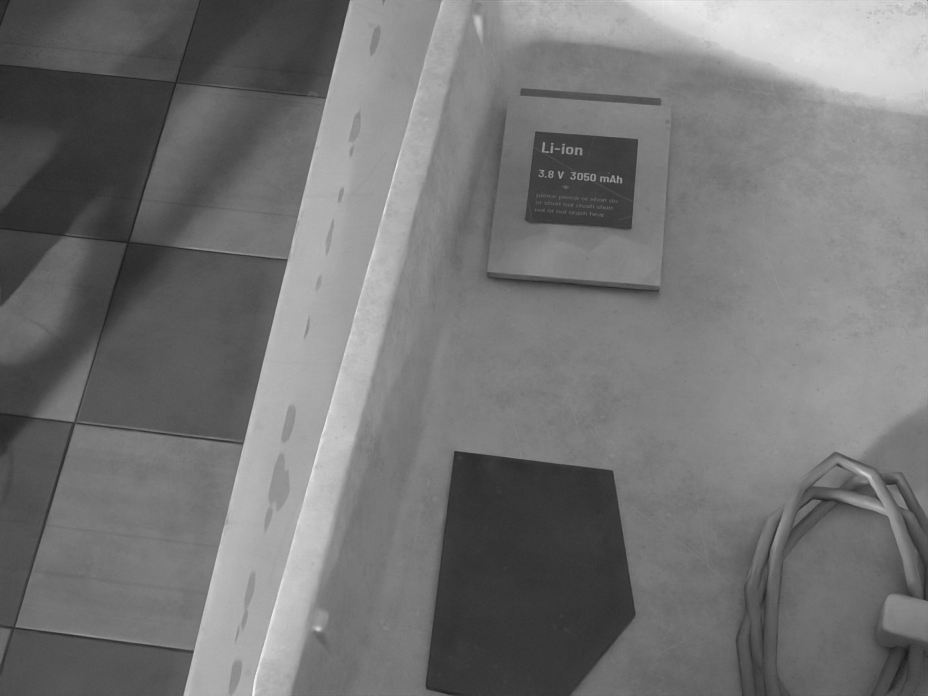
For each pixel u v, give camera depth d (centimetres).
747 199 65.8
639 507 59.3
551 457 60.4
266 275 168.7
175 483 157.4
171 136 177.6
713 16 67.2
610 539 58.4
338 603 54.4
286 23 185.1
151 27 185.2
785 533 57.3
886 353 62.3
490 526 58.7
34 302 167.7
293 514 60.0
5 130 178.4
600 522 58.7
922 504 59.2
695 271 64.2
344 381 56.3
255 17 185.6
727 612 57.3
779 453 60.3
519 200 64.6
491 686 55.8
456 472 59.8
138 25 185.3
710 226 65.2
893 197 65.7
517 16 68.6
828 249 64.6
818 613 57.2
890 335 62.6
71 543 154.5
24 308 167.3
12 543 154.6
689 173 66.5
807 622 57.1
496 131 67.3
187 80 181.4
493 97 67.6
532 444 60.7
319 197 66.9
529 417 61.2
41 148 177.2
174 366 163.7
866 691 55.8
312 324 63.9
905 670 55.5
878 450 60.3
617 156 65.3
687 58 68.7
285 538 59.6
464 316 63.3
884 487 58.4
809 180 66.2
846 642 56.7
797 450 60.3
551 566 57.9
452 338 62.8
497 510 59.0
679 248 64.7
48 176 175.3
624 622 56.9
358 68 70.1
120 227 171.9
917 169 66.4
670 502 59.4
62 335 165.7
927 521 57.9
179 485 157.2
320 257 65.5
